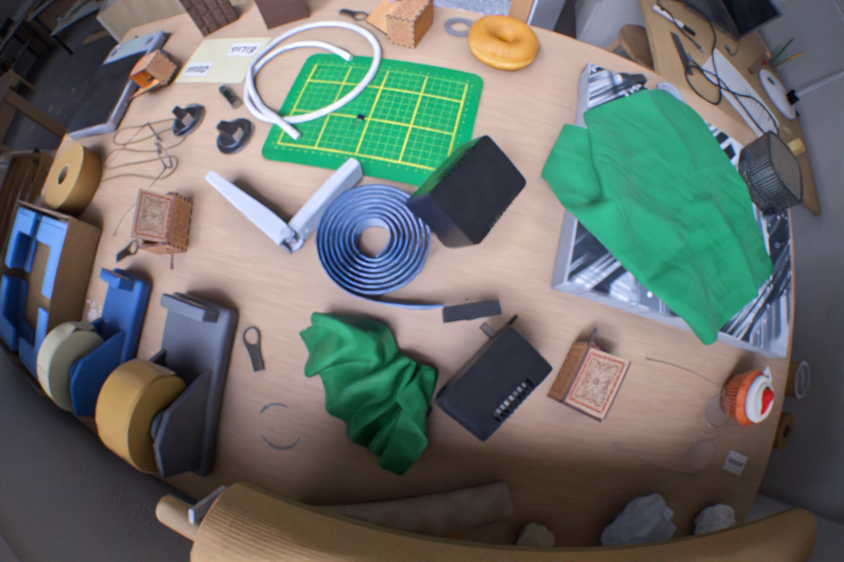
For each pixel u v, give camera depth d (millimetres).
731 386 310
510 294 347
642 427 326
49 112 1435
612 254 305
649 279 300
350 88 379
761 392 262
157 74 351
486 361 272
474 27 356
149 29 421
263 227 313
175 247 329
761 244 316
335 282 324
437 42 394
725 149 336
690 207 319
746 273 298
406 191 362
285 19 392
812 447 415
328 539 159
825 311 495
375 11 368
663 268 306
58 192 315
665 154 328
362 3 408
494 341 280
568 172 328
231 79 387
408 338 341
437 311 344
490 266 351
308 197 361
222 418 326
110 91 361
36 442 209
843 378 377
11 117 575
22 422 215
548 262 352
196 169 368
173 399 262
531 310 345
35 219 301
